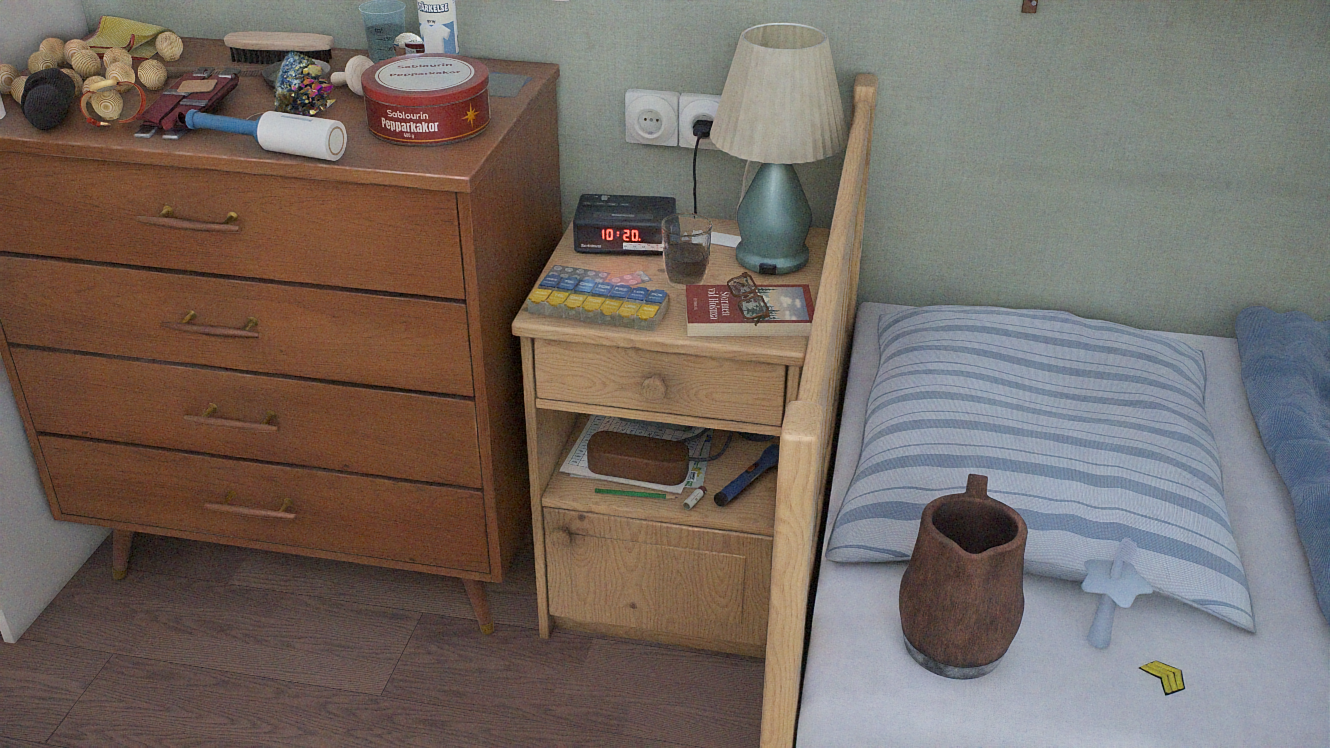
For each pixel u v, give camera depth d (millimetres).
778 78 1742
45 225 1829
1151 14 1803
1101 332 1797
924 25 1874
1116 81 1862
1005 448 1534
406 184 1662
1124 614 1463
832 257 1459
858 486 1560
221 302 1840
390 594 2239
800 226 1889
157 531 2122
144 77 1881
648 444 2021
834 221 1541
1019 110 1913
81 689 2052
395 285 1764
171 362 1932
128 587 2253
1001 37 1861
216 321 1861
